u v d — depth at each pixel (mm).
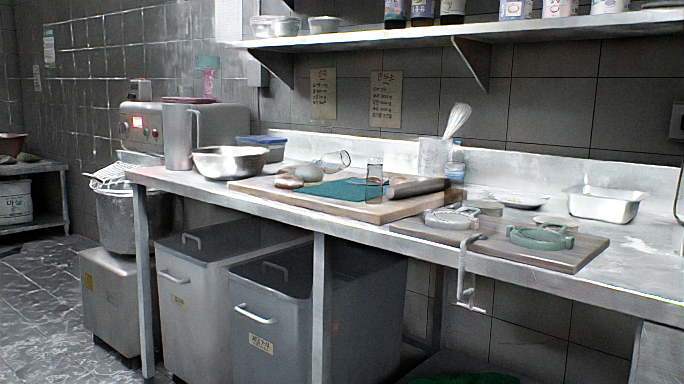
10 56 4330
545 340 1616
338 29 1839
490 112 1644
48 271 3164
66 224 3889
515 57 1569
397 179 1409
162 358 2176
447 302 1838
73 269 3208
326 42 1685
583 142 1470
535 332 1634
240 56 2429
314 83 2131
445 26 1394
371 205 1214
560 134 1509
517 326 1672
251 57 2378
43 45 3975
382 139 1939
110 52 3273
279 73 2131
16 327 2424
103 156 3521
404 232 1060
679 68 1298
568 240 926
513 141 1606
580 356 1550
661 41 1317
